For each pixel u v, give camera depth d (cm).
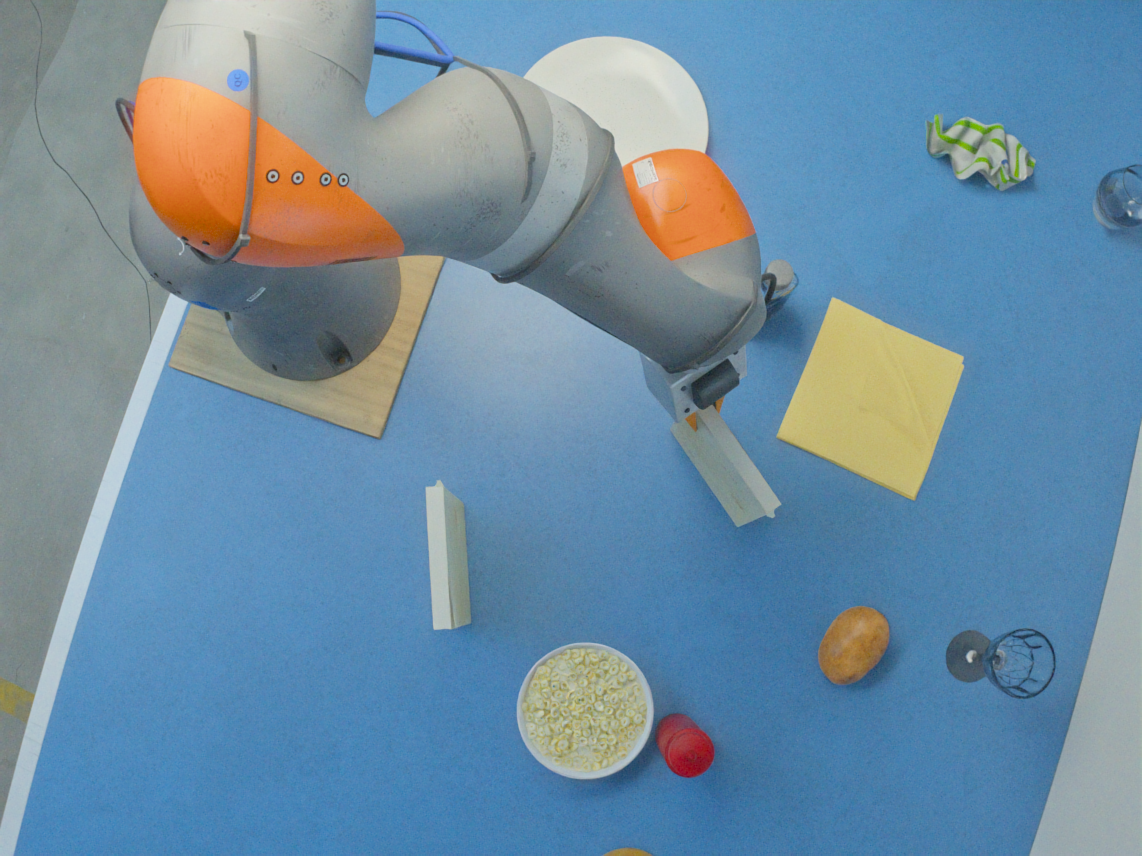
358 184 59.0
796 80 139.8
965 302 134.5
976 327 133.9
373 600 128.6
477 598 128.6
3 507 217.1
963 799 123.8
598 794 124.5
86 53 235.5
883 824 123.5
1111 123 139.0
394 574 129.1
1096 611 127.6
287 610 128.4
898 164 137.7
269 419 132.4
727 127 138.6
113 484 131.4
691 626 127.9
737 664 127.0
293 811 124.2
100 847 123.1
